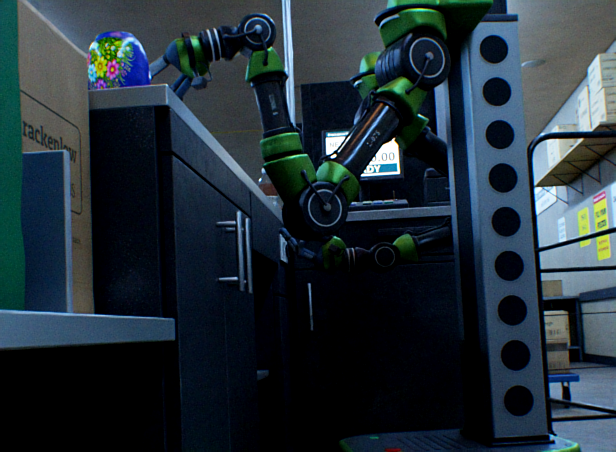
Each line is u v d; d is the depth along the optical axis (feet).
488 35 6.371
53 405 3.998
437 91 10.496
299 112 36.673
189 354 4.232
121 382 3.979
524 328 6.179
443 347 8.635
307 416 8.696
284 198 5.505
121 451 3.950
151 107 4.083
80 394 3.991
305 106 10.946
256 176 50.966
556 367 17.498
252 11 24.975
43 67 3.517
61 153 2.886
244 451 5.660
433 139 7.337
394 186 10.752
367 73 7.249
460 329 6.902
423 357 8.644
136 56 4.531
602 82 26.636
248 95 33.690
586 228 34.738
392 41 6.040
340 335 8.738
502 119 6.315
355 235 8.804
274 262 7.882
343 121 10.884
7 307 2.527
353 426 8.645
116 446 3.954
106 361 3.994
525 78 33.241
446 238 7.276
